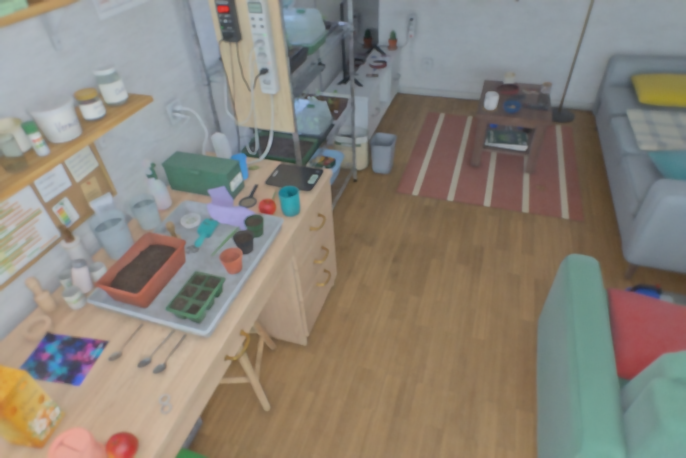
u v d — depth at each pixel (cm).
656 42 338.5
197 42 186.1
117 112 136.8
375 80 341.7
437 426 179.6
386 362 203.1
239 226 163.9
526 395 188.0
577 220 273.1
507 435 175.6
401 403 187.7
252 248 152.5
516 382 192.8
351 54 256.8
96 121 132.6
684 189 195.3
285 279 182.7
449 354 204.9
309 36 216.9
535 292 230.9
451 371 198.2
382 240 267.1
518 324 216.0
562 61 367.6
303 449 174.9
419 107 403.1
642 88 294.6
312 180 183.5
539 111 295.6
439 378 195.8
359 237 270.1
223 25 170.7
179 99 187.1
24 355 125.4
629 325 150.1
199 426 182.9
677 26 328.1
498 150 312.9
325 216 198.3
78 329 131.6
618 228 266.1
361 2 323.7
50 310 136.7
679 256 211.4
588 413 121.0
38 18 125.5
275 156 220.9
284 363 205.0
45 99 122.7
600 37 348.1
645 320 150.1
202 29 195.1
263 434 180.1
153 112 175.4
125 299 134.6
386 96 392.8
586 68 365.2
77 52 139.0
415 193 301.4
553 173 312.5
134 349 125.3
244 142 247.0
